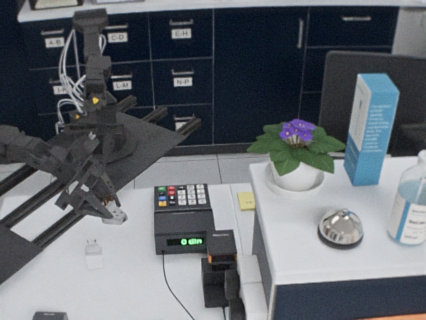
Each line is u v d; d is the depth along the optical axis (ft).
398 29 10.048
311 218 3.517
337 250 3.299
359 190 3.698
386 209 3.546
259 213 3.629
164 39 8.713
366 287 3.446
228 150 10.331
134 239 5.238
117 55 8.869
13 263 4.908
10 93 9.349
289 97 9.449
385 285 3.441
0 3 8.297
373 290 3.467
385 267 3.190
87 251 4.880
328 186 3.743
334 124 7.344
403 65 6.732
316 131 3.615
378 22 8.547
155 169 10.117
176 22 8.427
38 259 5.103
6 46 8.781
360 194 3.667
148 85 9.243
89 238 5.277
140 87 9.263
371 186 3.723
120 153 6.006
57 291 4.806
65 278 4.915
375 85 3.317
